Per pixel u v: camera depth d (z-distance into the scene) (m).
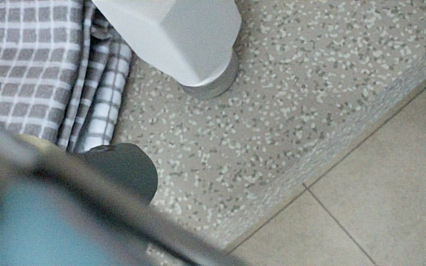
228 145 0.279
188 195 0.275
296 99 0.278
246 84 0.291
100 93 0.291
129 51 0.309
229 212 0.264
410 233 1.039
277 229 1.125
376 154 1.124
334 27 0.288
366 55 0.276
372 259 1.042
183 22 0.218
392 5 0.283
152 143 0.294
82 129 0.286
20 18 0.272
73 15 0.262
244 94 0.289
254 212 0.283
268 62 0.292
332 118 0.268
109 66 0.298
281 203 1.146
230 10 0.247
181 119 0.294
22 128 0.249
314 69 0.282
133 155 0.094
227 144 0.280
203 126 0.288
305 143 0.267
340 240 1.076
